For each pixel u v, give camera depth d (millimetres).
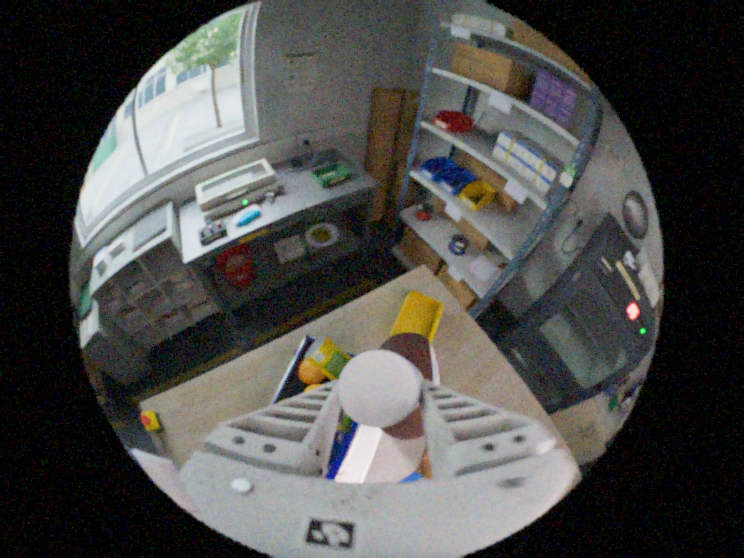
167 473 247
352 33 1019
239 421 74
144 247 937
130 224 1032
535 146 874
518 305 1687
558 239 1201
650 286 440
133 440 799
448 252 1558
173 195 1190
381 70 1375
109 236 919
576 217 988
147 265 1033
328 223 2017
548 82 531
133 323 1174
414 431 176
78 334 763
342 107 1494
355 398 114
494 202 1343
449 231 1680
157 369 1306
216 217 1170
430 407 95
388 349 206
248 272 1574
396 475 547
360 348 787
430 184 1371
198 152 1175
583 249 971
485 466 51
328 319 837
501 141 936
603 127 569
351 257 2112
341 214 2340
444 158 1464
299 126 1436
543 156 805
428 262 1811
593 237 858
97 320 736
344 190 1384
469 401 96
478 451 56
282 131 1393
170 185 1111
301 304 1810
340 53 1126
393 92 1386
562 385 914
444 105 1443
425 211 1663
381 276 2024
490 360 786
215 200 1130
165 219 1056
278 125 1341
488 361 783
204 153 1204
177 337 1500
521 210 1368
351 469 309
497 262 1556
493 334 1785
